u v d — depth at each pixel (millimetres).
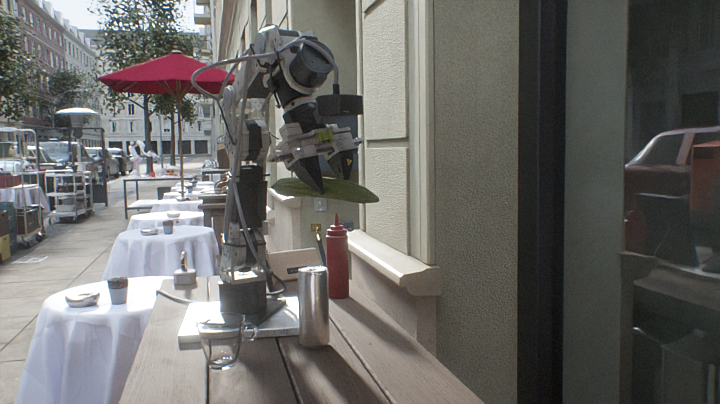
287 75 996
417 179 1439
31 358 2176
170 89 7144
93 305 2222
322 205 3528
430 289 1365
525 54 1360
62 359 2192
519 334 1437
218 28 21198
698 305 1846
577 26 1422
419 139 1416
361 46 1919
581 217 1467
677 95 1768
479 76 1376
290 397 917
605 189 1476
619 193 1486
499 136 1399
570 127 1440
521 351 1431
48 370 2131
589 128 1452
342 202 3563
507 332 1446
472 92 1375
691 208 1811
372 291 1760
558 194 1346
